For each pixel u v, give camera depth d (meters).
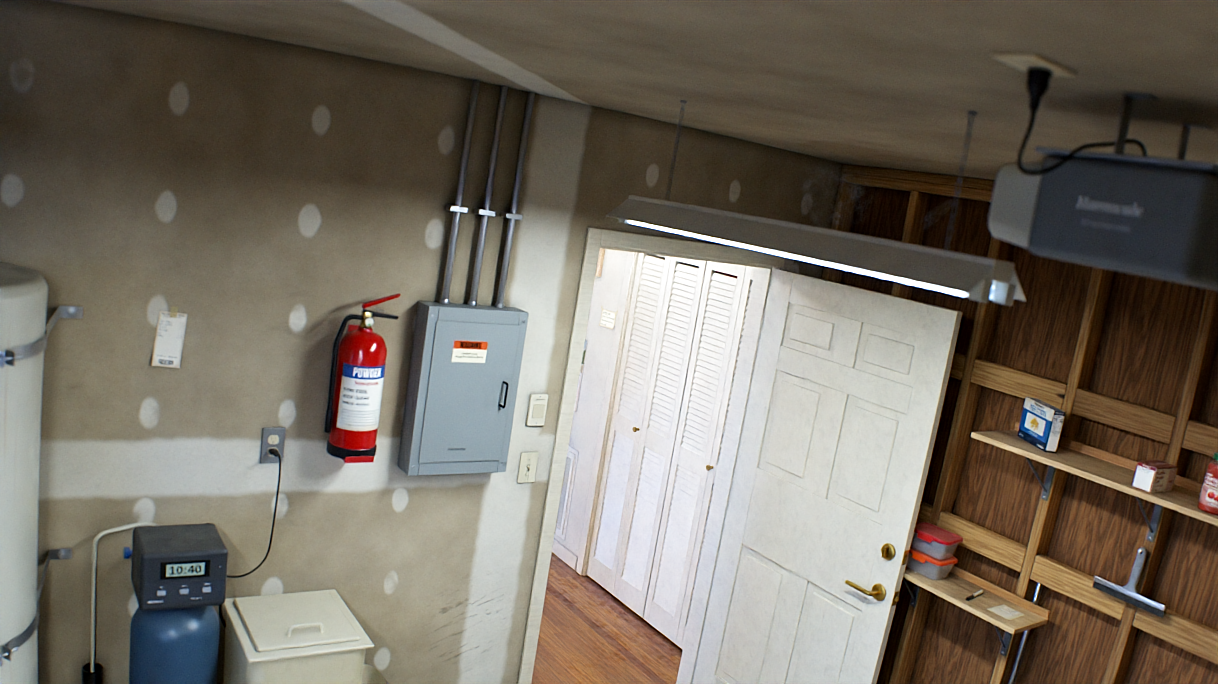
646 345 5.031
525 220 3.121
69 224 2.343
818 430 3.585
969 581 3.285
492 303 3.118
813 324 3.619
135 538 2.402
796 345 3.695
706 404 4.592
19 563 2.006
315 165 2.687
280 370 2.758
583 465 5.429
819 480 3.556
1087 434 3.048
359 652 2.617
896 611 3.665
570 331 3.317
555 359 3.307
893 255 1.861
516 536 3.375
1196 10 0.823
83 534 2.521
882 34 1.240
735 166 3.582
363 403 2.752
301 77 2.607
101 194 2.373
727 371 4.465
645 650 4.589
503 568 3.373
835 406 3.510
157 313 2.522
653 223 2.463
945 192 3.472
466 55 2.272
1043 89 1.228
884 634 3.277
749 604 3.826
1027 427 3.012
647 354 5.009
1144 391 2.889
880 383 3.346
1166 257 1.228
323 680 2.567
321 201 2.721
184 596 2.380
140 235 2.453
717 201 3.569
